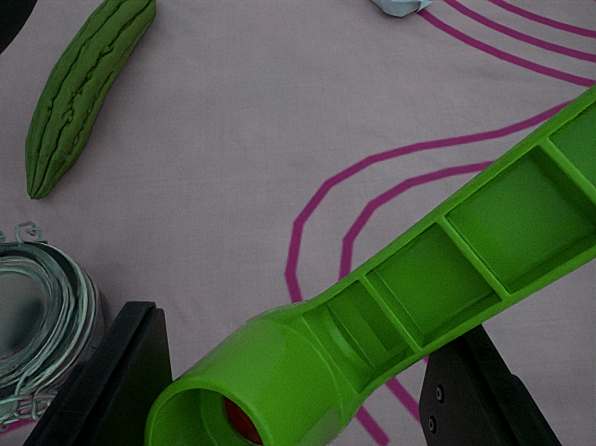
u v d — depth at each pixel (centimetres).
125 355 7.5
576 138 7.0
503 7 34.2
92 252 25.4
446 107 29.7
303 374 8.5
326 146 28.5
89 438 6.0
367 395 8.9
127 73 31.9
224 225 26.0
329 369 9.2
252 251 25.2
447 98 30.1
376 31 33.3
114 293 24.2
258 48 32.7
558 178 6.8
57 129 26.0
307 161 28.0
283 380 8.0
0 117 30.2
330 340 9.5
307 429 7.9
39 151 25.9
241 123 29.5
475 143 28.3
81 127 27.1
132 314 8.4
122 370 7.2
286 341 9.1
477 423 7.0
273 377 8.0
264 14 34.4
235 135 29.1
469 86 30.5
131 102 30.6
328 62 31.9
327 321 9.8
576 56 31.6
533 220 7.5
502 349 22.4
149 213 26.5
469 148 28.1
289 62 32.0
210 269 24.8
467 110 29.6
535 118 29.1
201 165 28.0
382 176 27.3
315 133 29.0
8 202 27.1
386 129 29.0
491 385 7.1
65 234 26.0
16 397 16.4
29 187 25.9
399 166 27.6
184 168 28.0
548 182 7.3
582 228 7.2
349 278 8.6
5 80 31.8
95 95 27.8
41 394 17.6
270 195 26.9
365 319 9.6
